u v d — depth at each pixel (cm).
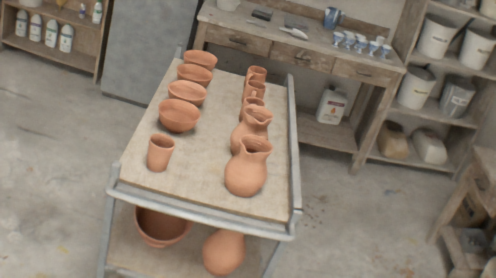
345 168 322.6
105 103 333.2
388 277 216.3
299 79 364.4
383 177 318.8
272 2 347.7
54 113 301.4
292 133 160.6
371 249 238.8
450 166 330.7
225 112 176.6
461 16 337.4
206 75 191.6
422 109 325.9
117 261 134.7
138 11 318.1
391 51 317.1
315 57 292.6
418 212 281.0
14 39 361.9
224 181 135.0
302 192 284.9
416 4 312.6
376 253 235.7
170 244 145.9
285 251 228.0
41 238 193.8
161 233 152.3
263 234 113.0
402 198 295.4
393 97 314.3
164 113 159.0
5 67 338.1
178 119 160.5
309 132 324.8
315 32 316.9
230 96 190.4
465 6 312.1
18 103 298.6
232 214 123.1
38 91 321.3
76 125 296.1
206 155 146.2
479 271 204.3
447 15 338.5
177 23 317.2
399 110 316.8
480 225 267.9
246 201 127.8
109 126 306.4
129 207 162.6
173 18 316.6
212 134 159.4
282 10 348.4
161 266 137.8
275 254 123.1
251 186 126.5
